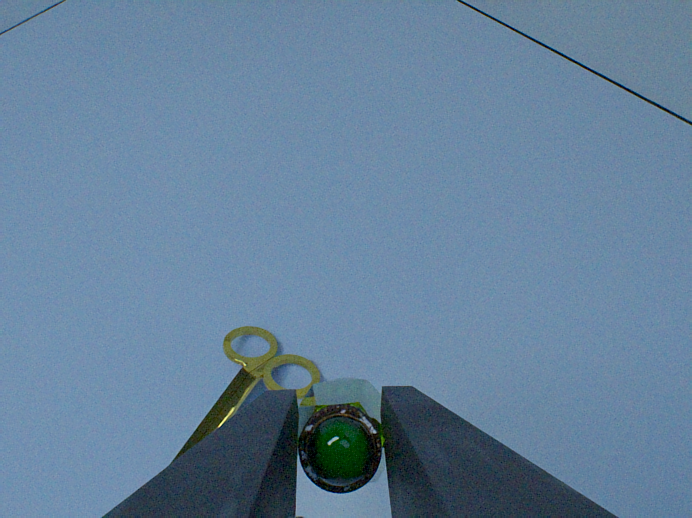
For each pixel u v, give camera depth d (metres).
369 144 0.339
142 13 0.487
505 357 0.246
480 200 0.298
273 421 0.081
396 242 0.293
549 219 0.283
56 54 0.477
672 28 0.276
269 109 0.377
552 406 0.230
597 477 0.212
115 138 0.393
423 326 0.263
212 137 0.372
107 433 0.264
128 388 0.276
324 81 0.382
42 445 0.267
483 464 0.058
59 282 0.326
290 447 0.090
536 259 0.271
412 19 0.403
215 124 0.380
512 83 0.344
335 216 0.312
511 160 0.309
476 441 0.067
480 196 0.300
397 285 0.278
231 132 0.371
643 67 0.304
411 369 0.252
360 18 0.416
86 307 0.311
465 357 0.250
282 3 0.450
